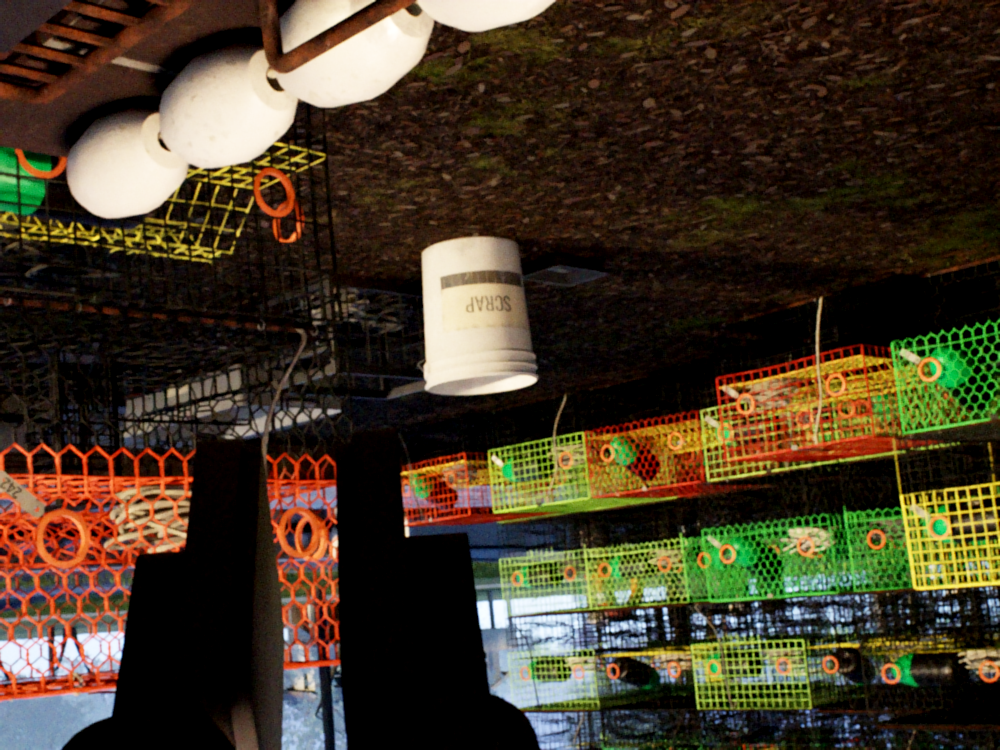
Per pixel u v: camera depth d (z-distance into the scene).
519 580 7.522
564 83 2.555
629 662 6.956
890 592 5.206
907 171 3.301
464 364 3.506
